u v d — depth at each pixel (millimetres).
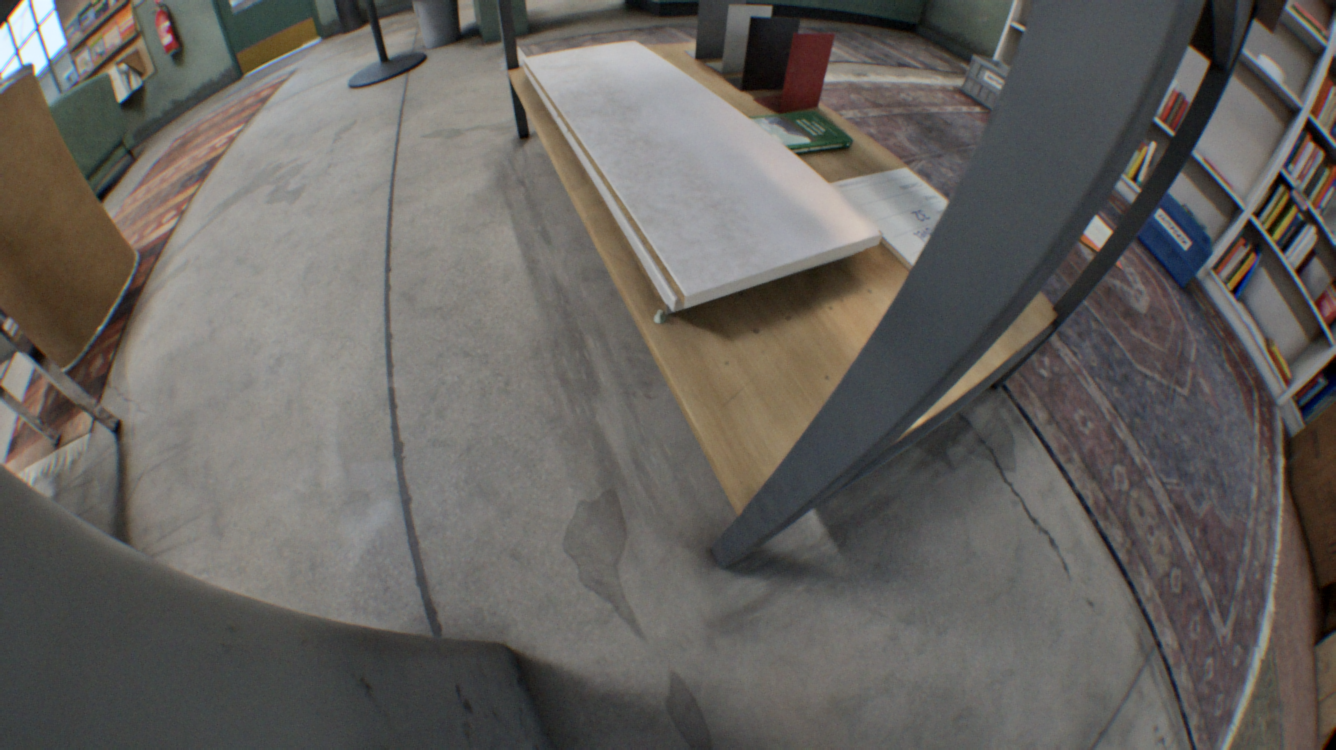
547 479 531
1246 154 584
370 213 860
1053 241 68
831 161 649
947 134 1251
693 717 361
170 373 564
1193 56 664
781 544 488
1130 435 551
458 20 1689
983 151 77
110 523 335
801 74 697
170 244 838
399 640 196
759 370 404
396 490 502
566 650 404
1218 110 657
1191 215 950
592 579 458
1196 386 620
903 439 381
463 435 559
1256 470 418
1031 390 621
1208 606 277
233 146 1244
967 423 588
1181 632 276
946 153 1148
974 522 490
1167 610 317
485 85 1305
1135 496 472
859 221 466
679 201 468
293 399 567
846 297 465
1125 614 348
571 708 362
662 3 1867
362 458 523
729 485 337
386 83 1427
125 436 453
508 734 250
